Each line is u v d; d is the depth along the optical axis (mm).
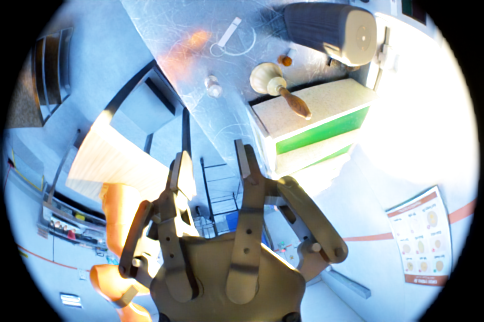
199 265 53
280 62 251
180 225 68
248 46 210
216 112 322
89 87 524
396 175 397
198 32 164
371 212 651
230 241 60
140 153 347
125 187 372
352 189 862
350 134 385
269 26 178
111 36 356
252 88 294
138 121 760
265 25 176
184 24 143
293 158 406
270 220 3937
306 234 62
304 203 66
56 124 465
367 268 656
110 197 321
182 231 66
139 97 640
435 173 142
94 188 327
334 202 1241
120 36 398
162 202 77
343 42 101
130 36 440
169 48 171
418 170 245
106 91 643
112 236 259
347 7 55
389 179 455
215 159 1746
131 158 304
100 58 426
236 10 143
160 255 2618
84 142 196
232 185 2468
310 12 105
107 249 1602
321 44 140
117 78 623
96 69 466
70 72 310
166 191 82
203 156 1634
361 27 73
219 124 355
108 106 250
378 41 129
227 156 472
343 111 241
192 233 79
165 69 201
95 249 1507
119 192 349
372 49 100
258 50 221
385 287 328
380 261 495
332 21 87
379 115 419
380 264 486
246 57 229
